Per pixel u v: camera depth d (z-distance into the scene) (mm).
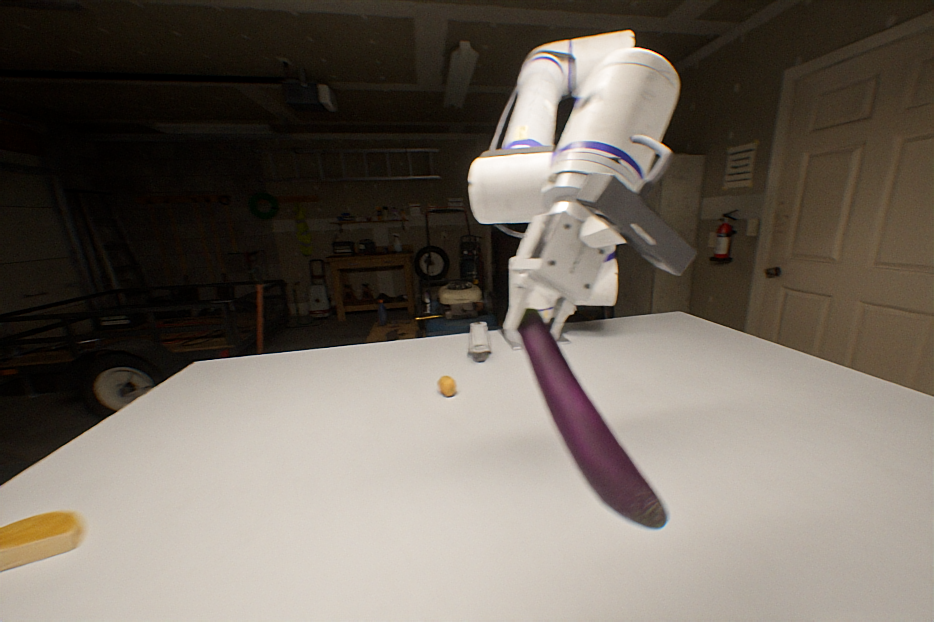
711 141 2594
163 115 3670
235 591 409
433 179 5002
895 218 1616
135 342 2353
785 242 2117
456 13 2061
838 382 837
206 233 4645
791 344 2130
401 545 459
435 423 733
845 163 1789
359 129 4511
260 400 859
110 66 2549
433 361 1057
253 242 4771
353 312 5180
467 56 2521
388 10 2006
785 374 888
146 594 410
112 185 4339
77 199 3833
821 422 685
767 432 661
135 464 640
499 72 2918
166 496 560
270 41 2291
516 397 826
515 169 479
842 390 801
